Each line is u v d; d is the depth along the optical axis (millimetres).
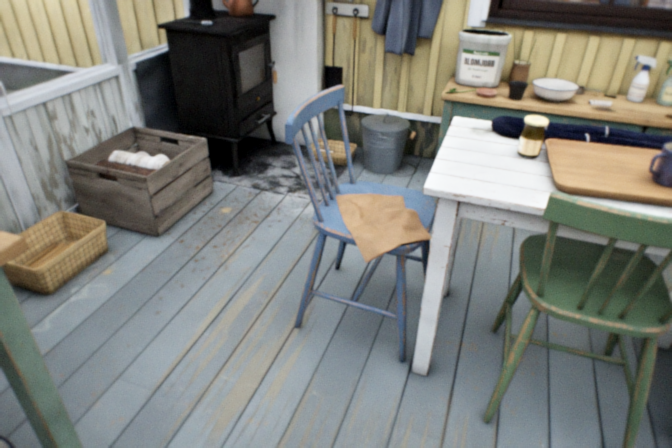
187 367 1579
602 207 967
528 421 1437
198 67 2476
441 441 1376
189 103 2608
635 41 2339
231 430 1390
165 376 1546
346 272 2019
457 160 1322
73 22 3384
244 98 2600
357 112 3009
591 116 2223
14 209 2033
